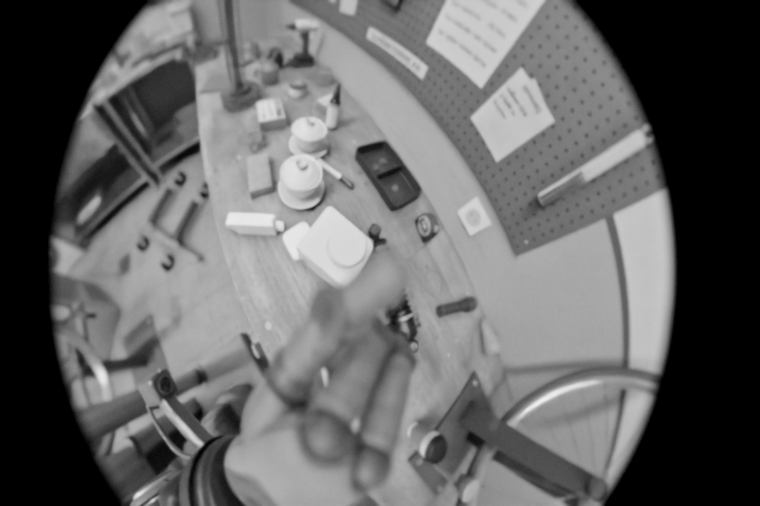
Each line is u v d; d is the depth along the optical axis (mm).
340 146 490
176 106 788
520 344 433
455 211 495
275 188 390
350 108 561
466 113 306
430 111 396
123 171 592
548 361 342
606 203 124
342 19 370
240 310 1008
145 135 679
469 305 459
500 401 481
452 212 507
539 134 197
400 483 308
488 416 330
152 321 708
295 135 371
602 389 167
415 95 402
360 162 477
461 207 470
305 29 413
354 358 51
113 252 608
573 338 258
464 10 156
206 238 1010
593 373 173
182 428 51
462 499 190
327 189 437
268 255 351
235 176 359
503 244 395
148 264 771
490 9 121
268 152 405
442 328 456
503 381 506
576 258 222
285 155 420
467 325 492
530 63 137
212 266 992
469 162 366
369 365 50
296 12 498
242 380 427
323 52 564
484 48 185
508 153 273
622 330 126
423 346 423
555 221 236
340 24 390
